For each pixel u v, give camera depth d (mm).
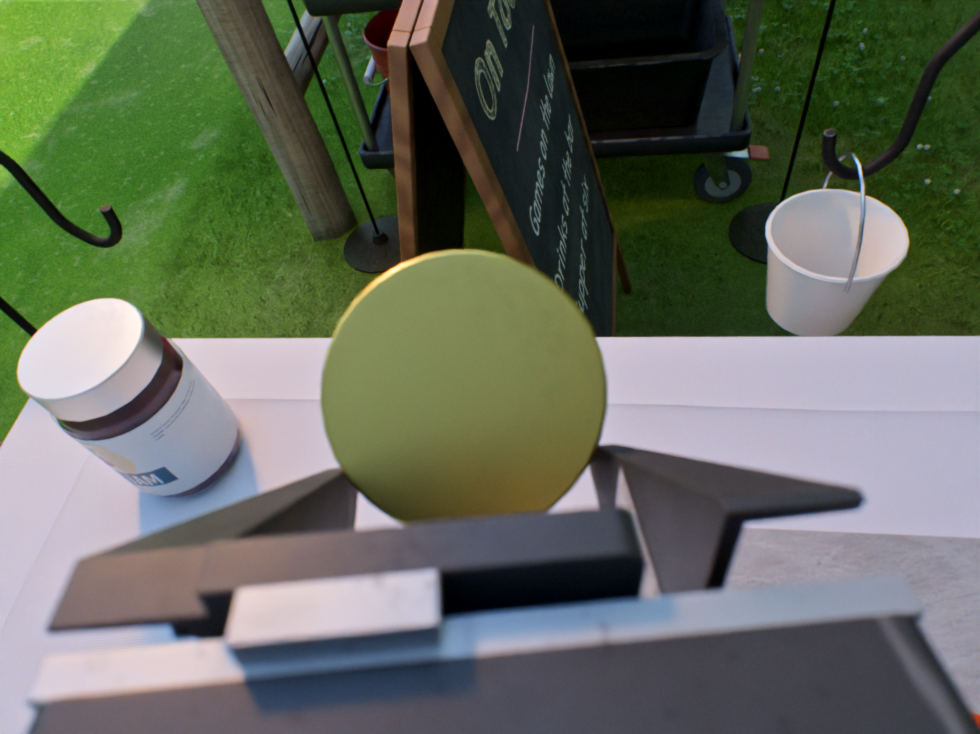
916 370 415
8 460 474
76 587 83
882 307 1335
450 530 82
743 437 406
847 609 78
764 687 71
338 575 78
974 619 329
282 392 475
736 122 1362
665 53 1595
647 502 129
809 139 1650
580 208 1041
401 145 602
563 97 1018
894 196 1502
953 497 367
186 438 396
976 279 1342
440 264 161
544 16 958
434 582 76
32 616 403
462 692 71
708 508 95
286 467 439
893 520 365
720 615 78
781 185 1572
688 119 1416
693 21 1565
